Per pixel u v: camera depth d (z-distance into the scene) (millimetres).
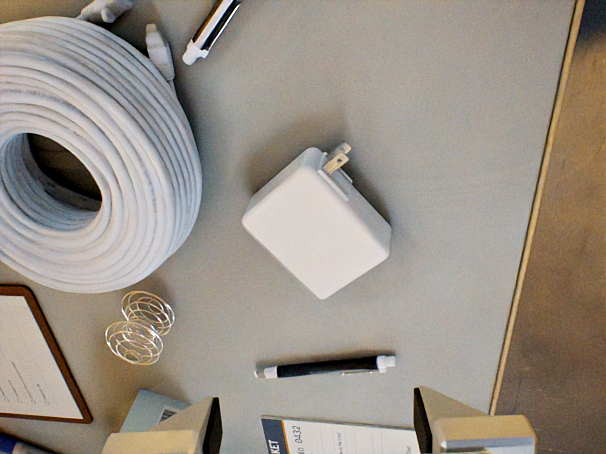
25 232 385
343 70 345
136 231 366
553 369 1618
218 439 207
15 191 384
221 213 419
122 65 337
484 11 313
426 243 399
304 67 349
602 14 1120
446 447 169
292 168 369
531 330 1560
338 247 379
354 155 374
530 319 1541
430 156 364
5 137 354
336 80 349
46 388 567
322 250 383
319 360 480
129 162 339
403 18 323
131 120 323
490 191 369
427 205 383
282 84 357
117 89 326
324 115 363
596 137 1249
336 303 444
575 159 1284
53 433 615
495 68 328
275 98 363
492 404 470
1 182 374
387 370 471
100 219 376
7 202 378
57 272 400
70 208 409
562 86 326
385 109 353
